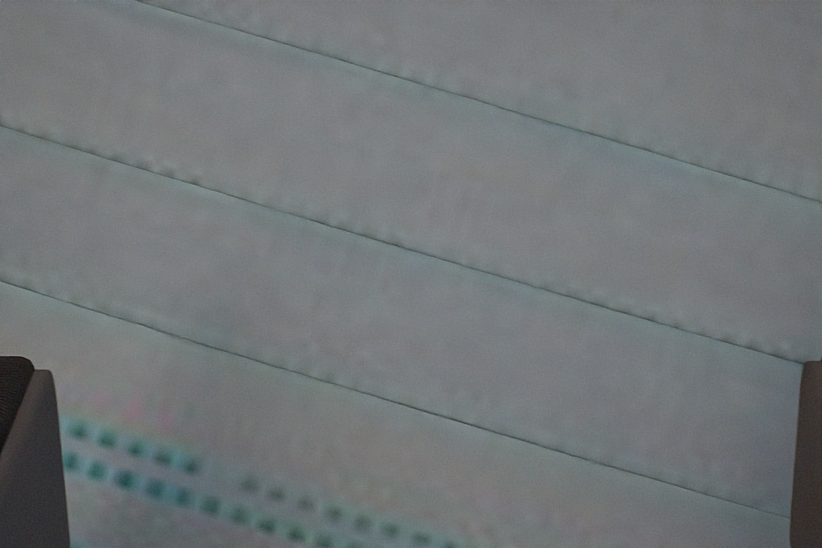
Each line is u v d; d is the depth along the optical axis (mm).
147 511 175
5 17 176
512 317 173
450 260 174
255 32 176
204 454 175
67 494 175
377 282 174
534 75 174
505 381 173
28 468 115
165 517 175
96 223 174
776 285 172
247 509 174
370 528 174
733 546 173
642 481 174
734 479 172
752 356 173
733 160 174
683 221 173
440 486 174
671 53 174
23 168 175
